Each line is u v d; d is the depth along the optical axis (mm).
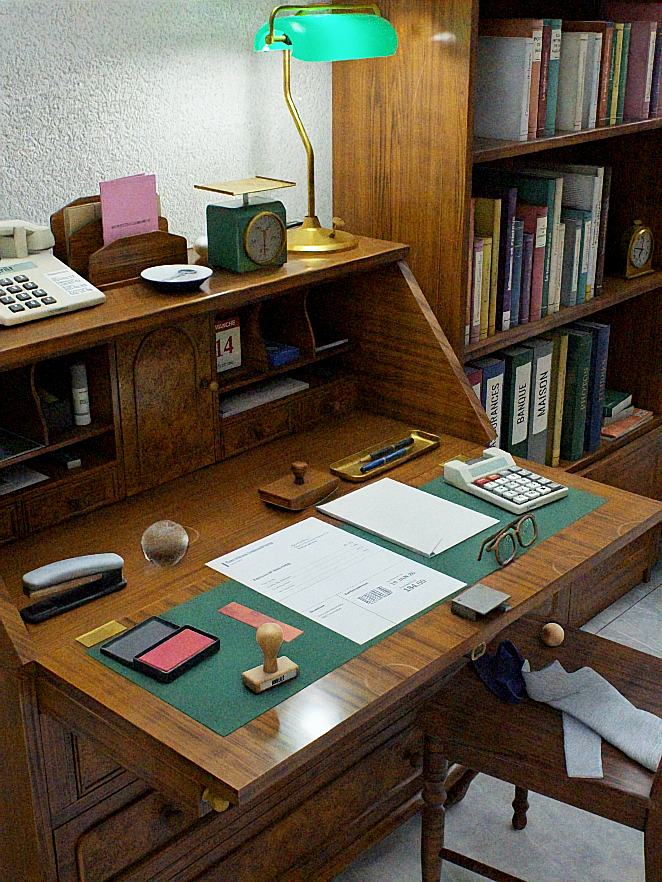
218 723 1278
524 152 2191
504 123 2226
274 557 1637
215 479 1893
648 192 2806
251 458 1975
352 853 2020
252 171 2144
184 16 1942
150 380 1801
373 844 2052
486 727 1776
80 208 1750
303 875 1947
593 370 2657
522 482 1825
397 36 2080
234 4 2015
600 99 2385
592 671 1879
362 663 1391
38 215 1828
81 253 1762
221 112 2054
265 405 2014
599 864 2141
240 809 1773
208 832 1729
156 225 1822
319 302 2201
